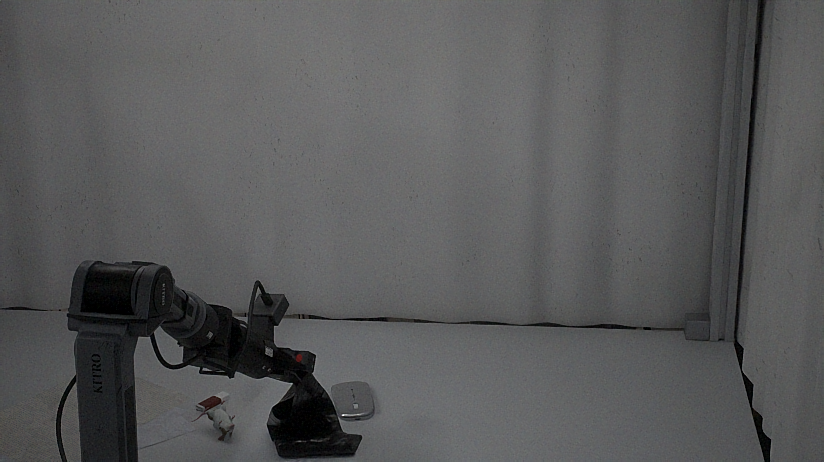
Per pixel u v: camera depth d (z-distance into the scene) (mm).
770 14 1833
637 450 1732
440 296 2142
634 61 1962
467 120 2025
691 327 2053
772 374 1723
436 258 2120
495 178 2060
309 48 2027
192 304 1431
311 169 2103
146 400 1911
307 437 1742
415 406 1871
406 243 2128
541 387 1918
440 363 2007
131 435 1283
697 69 1945
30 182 2173
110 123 2114
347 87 2033
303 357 1618
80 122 2134
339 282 2160
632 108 1989
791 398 1584
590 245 2074
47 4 2062
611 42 1951
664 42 1940
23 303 2274
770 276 1744
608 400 1872
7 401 1925
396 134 2061
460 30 1972
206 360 1503
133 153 2126
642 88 1974
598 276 2098
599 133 2003
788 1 1622
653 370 1962
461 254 2110
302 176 2113
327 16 1996
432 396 1900
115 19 2045
